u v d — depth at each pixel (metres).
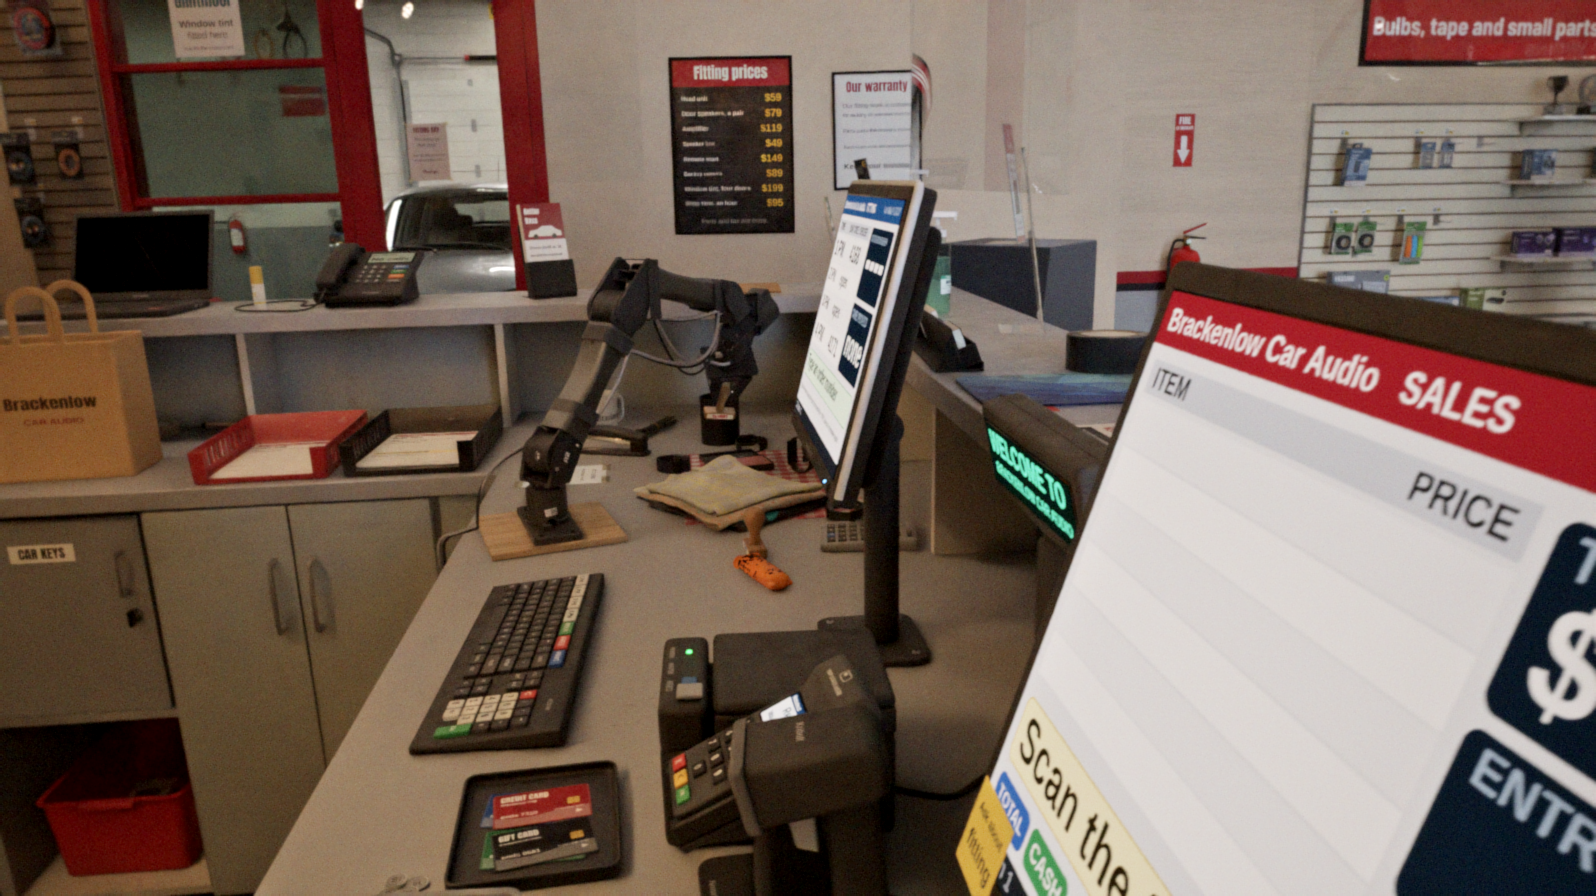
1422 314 0.345
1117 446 0.525
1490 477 0.300
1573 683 0.259
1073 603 0.527
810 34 5.110
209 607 2.092
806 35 5.112
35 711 2.129
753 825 0.666
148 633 2.115
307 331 2.547
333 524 2.078
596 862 0.889
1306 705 0.349
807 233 5.350
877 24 5.096
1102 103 5.180
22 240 5.382
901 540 1.613
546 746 1.074
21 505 2.002
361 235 5.359
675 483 1.908
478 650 1.264
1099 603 0.502
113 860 2.286
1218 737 0.389
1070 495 0.714
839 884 0.702
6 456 2.085
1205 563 0.426
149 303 2.456
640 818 0.957
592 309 1.771
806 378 1.353
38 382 2.061
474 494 2.115
